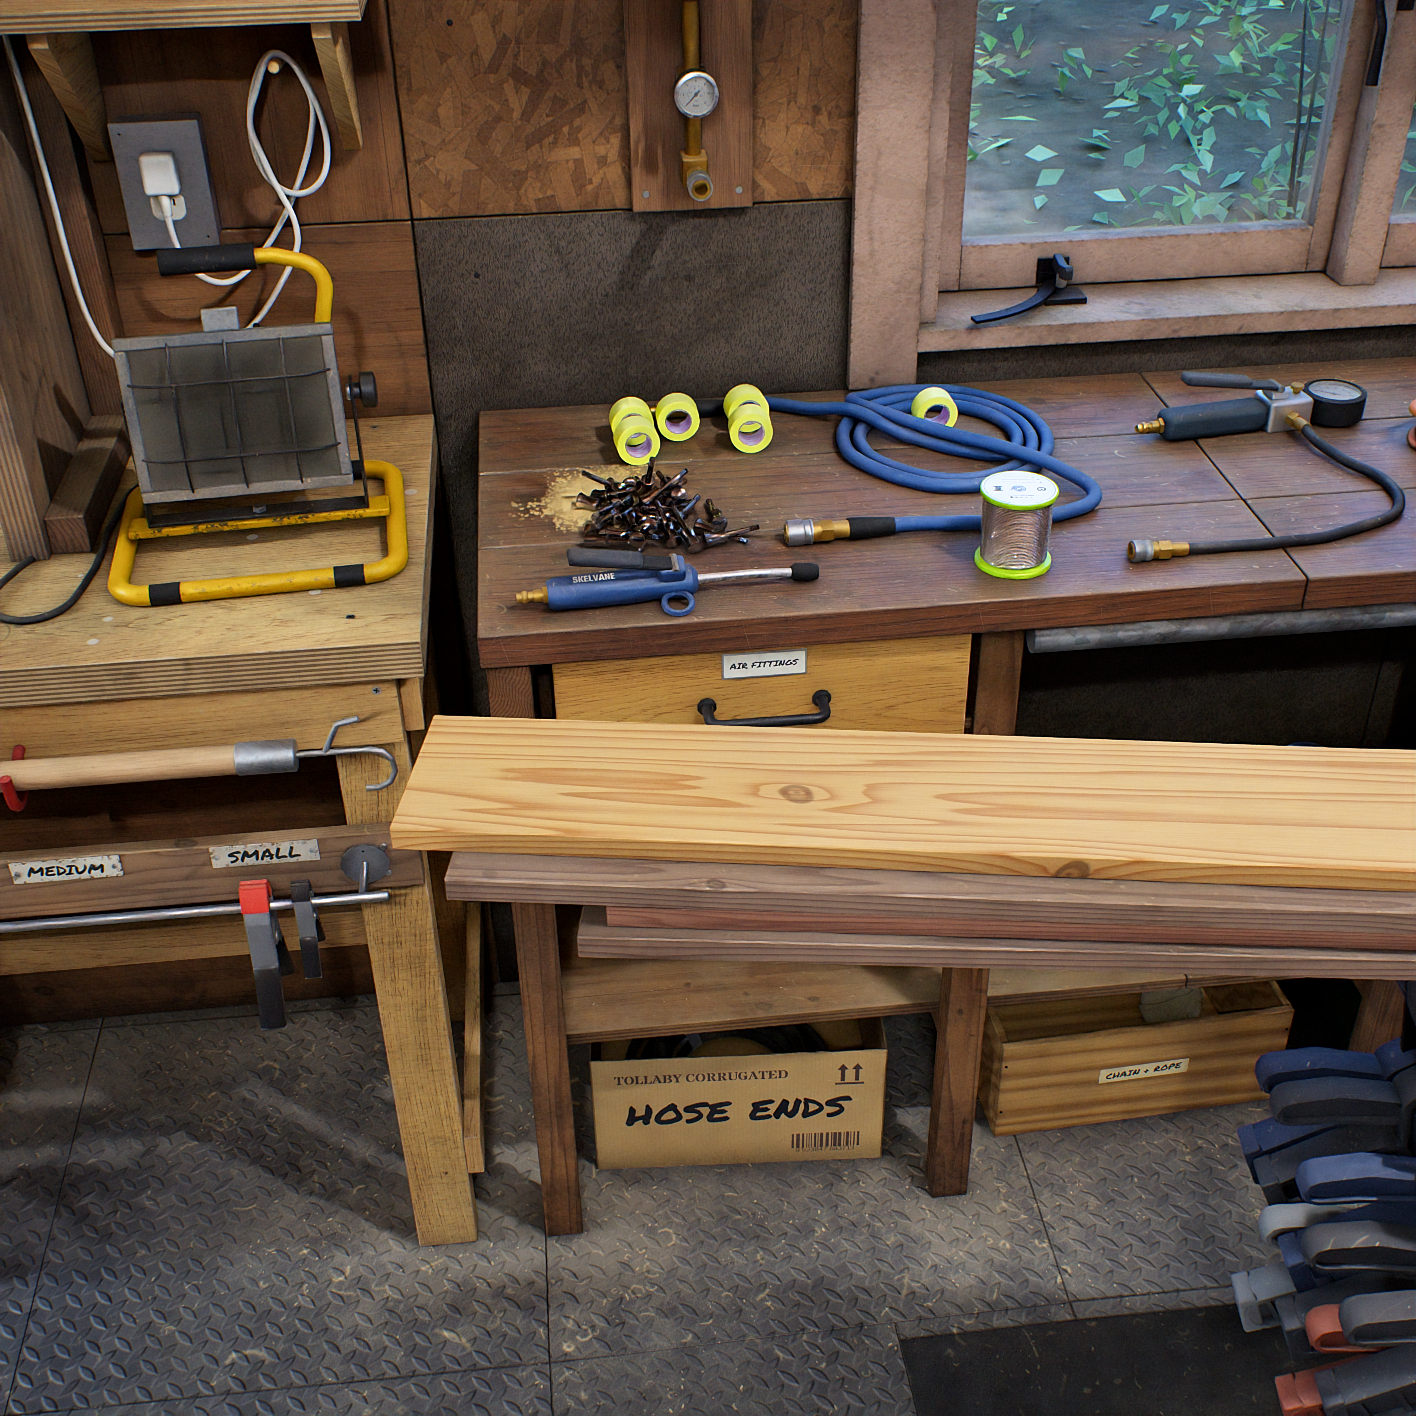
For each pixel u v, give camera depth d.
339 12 1.492
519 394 1.922
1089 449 1.819
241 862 1.661
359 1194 2.105
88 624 1.542
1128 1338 1.919
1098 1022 2.327
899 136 1.789
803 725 1.626
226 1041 2.329
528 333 1.884
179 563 1.636
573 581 1.535
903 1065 2.274
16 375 1.584
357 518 1.709
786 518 1.696
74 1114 2.222
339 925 2.284
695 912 1.147
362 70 1.710
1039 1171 2.121
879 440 1.845
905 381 1.947
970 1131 2.027
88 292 1.758
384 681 1.566
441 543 2.016
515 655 1.531
